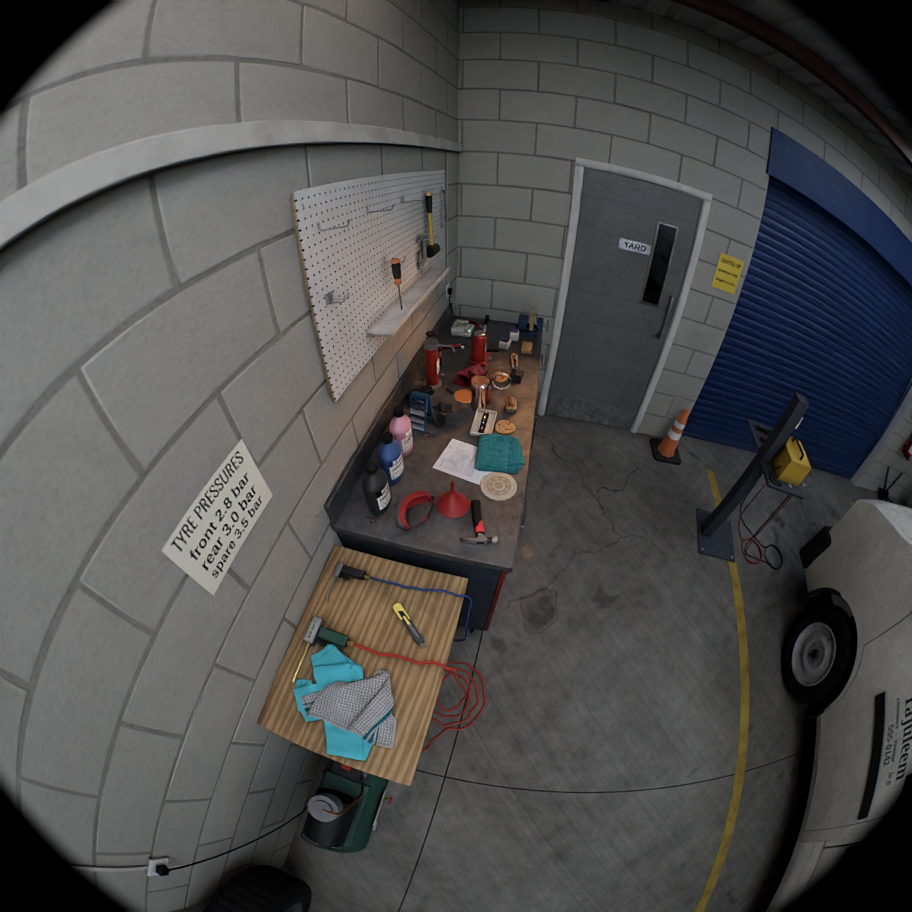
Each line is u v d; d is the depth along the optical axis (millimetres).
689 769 1030
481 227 2013
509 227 1970
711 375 2365
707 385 2442
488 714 1418
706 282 1801
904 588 513
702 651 1523
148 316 388
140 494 433
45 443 243
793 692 1063
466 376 1789
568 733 1316
